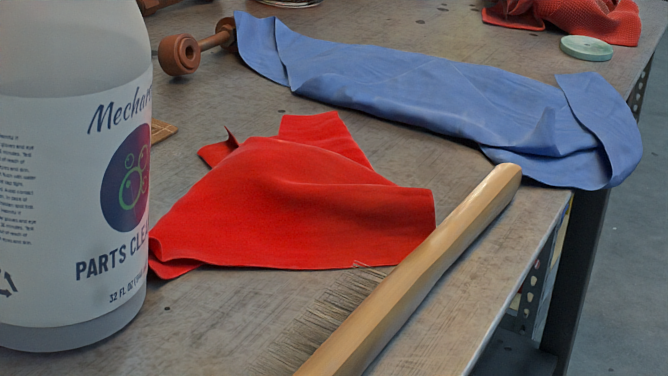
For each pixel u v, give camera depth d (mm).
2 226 346
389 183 525
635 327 1858
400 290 410
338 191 483
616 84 771
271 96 657
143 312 407
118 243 372
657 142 2785
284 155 504
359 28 826
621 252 2140
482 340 421
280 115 629
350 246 477
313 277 452
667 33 3909
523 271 481
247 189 486
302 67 692
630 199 2404
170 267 441
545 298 1731
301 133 601
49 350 368
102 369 368
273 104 645
